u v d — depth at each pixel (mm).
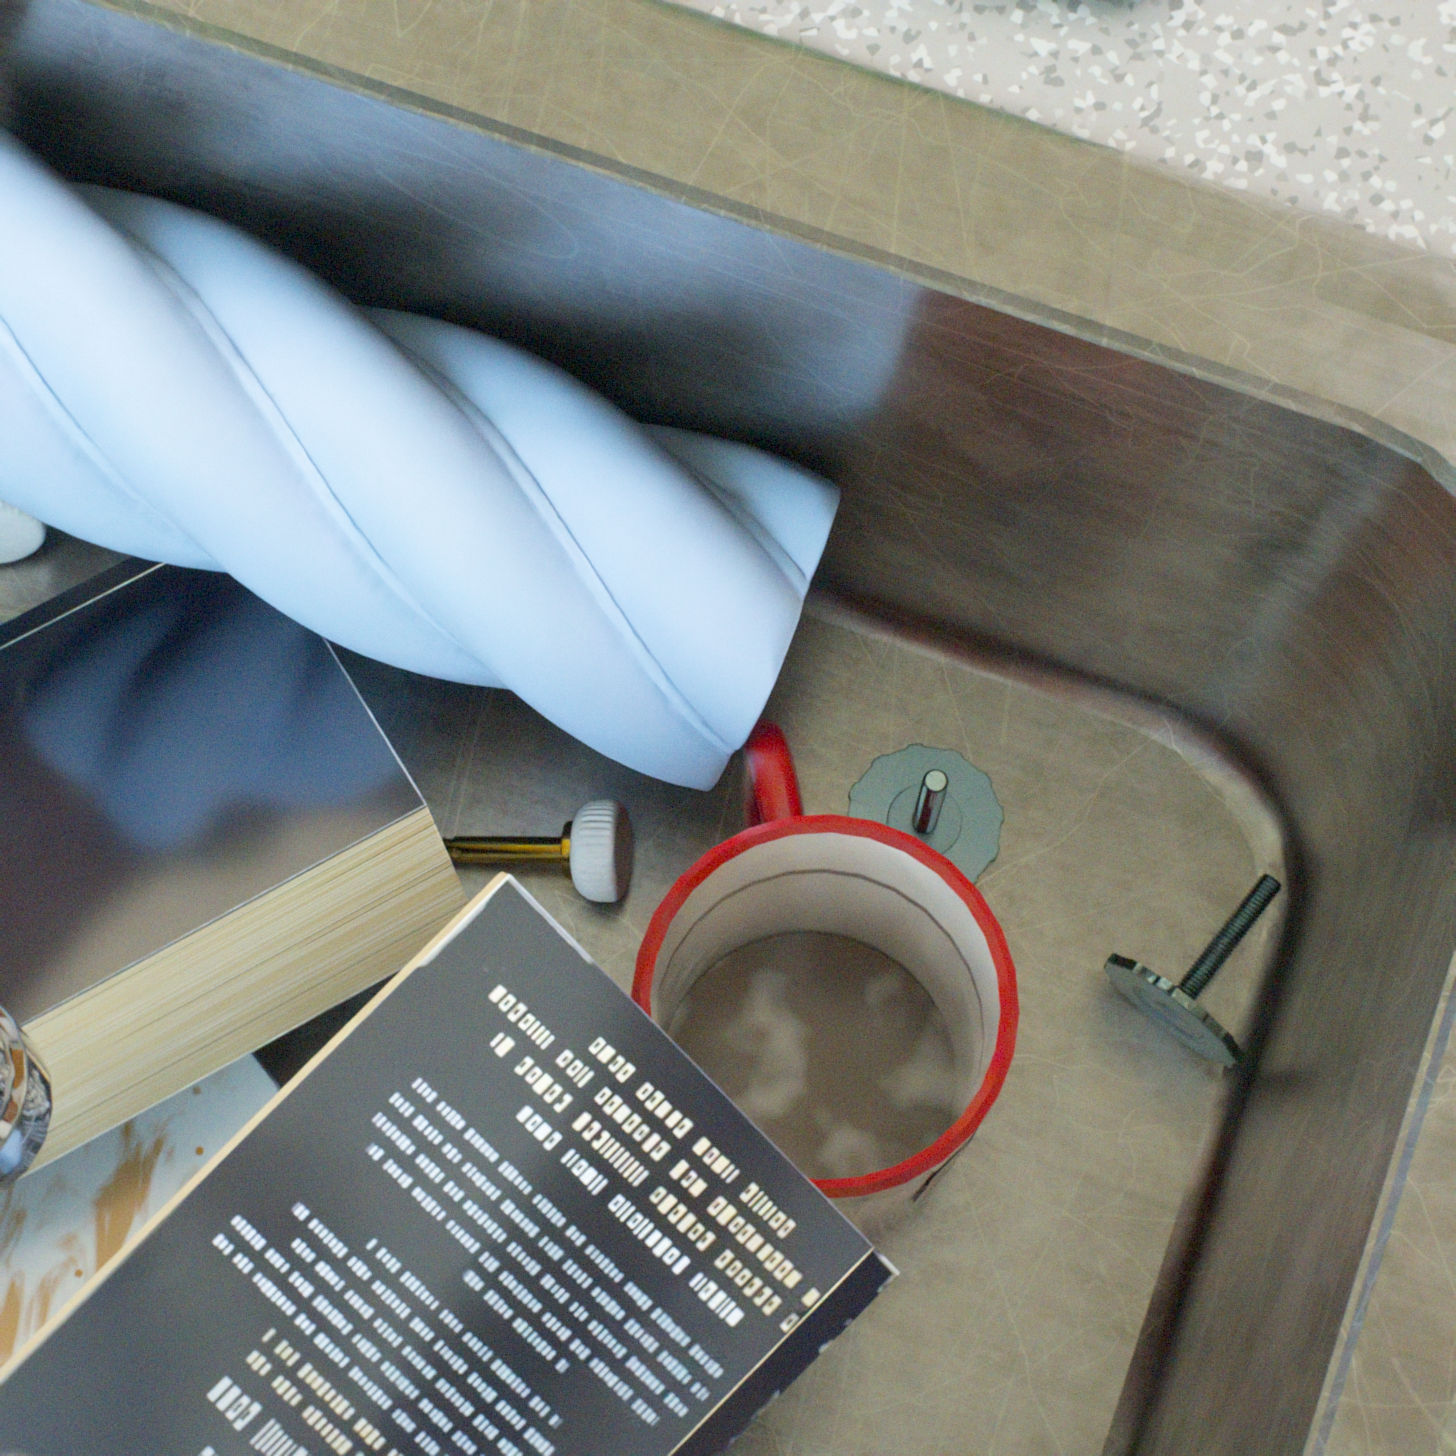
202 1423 643
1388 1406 616
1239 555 737
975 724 828
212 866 736
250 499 726
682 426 776
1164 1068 806
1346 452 679
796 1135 794
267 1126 646
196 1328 643
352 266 759
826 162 680
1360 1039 697
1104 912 816
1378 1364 618
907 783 821
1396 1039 664
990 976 723
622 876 805
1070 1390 786
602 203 692
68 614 788
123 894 736
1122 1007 810
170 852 740
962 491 756
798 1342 656
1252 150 684
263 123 711
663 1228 653
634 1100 653
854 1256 657
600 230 703
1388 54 690
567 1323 651
